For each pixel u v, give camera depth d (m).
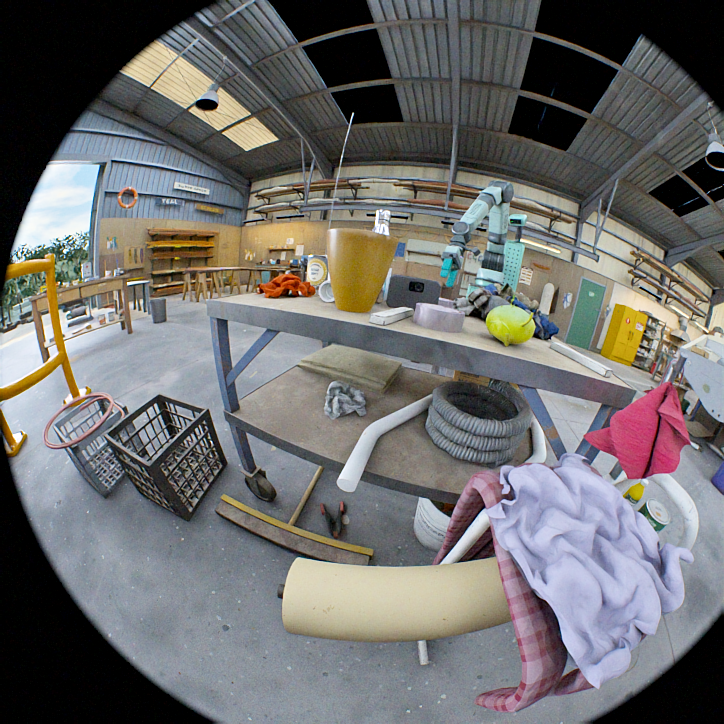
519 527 0.187
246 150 4.306
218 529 0.504
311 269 0.693
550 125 2.485
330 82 2.292
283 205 5.875
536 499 0.206
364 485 0.880
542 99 1.860
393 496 0.850
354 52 1.559
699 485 0.674
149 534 0.334
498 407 0.679
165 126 1.847
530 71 1.395
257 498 0.685
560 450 0.360
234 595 0.326
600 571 0.106
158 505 0.450
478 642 0.314
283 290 0.524
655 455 0.196
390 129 3.900
